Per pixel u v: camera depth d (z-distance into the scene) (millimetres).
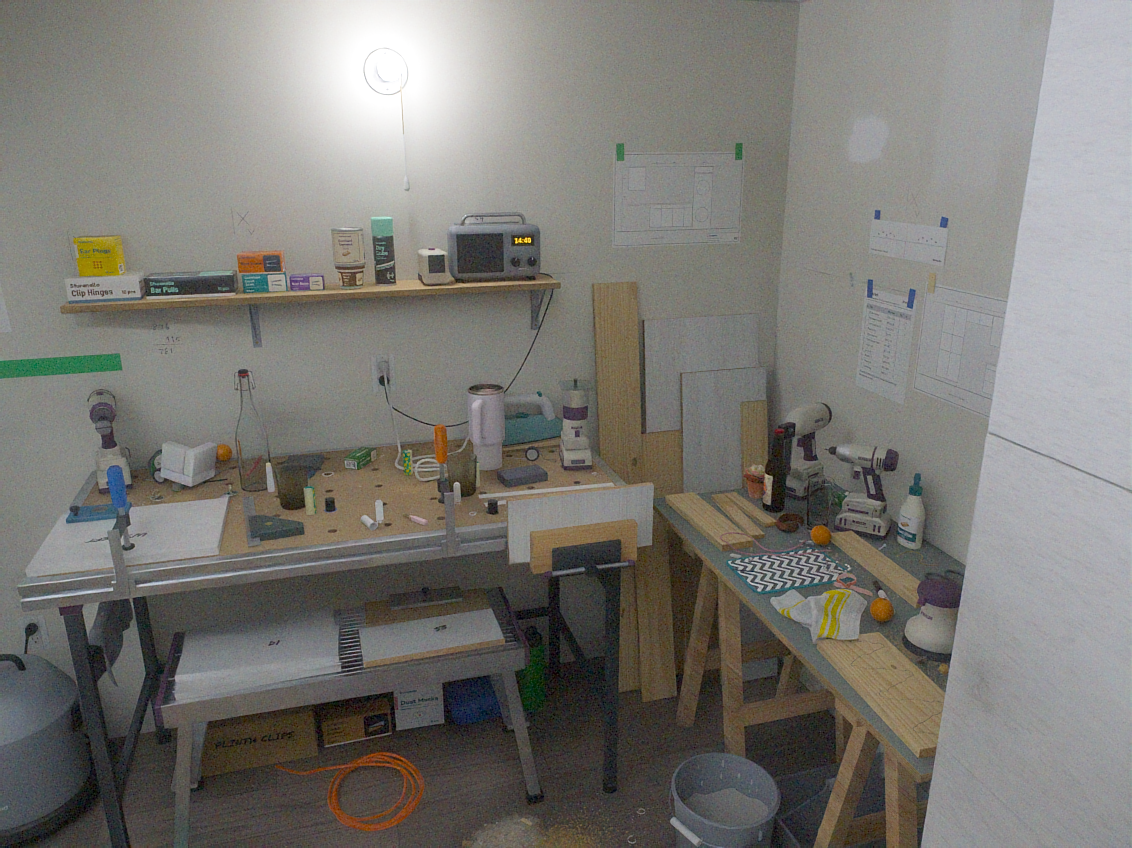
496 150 2433
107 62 2112
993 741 1168
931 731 1459
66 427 2337
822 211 2536
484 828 2282
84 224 2204
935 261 2089
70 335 2272
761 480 2455
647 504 2064
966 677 1208
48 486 2369
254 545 1904
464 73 2348
